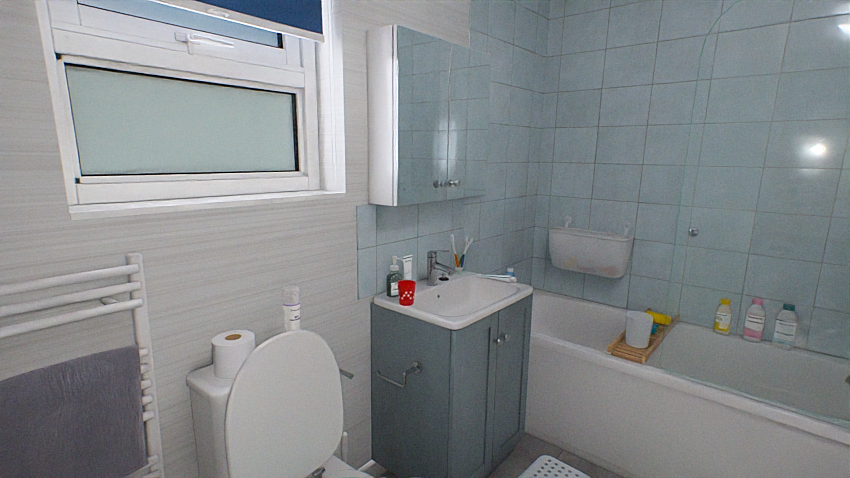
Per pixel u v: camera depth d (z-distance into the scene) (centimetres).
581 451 212.6
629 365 188.5
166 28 127.4
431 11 185.4
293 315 138.5
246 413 118.9
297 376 130.4
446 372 159.5
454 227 217.8
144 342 110.5
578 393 206.2
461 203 219.6
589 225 262.5
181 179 136.1
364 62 162.1
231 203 131.4
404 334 170.7
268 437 124.3
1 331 89.9
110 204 118.7
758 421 163.4
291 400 129.3
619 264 253.6
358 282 173.8
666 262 239.1
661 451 186.4
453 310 202.5
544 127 271.8
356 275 173.4
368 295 178.8
